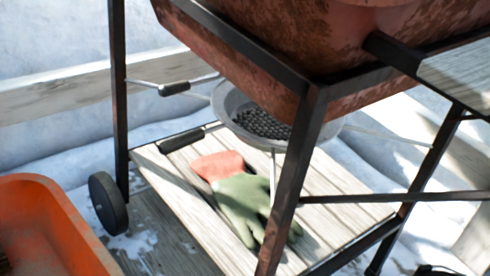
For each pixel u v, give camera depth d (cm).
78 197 110.6
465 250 105.5
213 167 91.1
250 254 78.0
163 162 92.8
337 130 78.2
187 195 86.6
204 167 90.7
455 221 117.4
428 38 54.4
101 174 97.9
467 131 114.9
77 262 90.4
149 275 97.0
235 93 86.2
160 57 109.5
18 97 92.3
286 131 81.5
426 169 83.7
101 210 100.7
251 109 85.6
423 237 112.4
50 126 112.6
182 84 62.9
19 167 110.3
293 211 54.9
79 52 113.7
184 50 113.5
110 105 121.3
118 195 95.2
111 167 117.1
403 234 114.8
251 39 48.9
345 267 106.5
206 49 63.3
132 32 121.7
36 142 111.7
